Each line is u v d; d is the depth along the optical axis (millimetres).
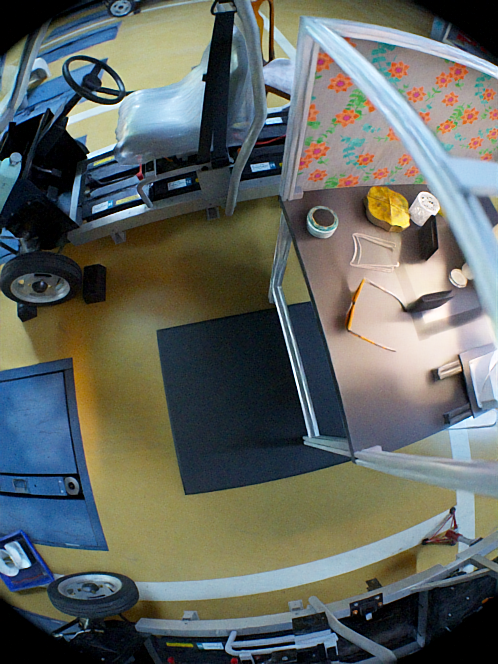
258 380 1558
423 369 775
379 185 936
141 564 1288
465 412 712
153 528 1353
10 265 1228
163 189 1435
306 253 860
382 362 780
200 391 1542
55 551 1270
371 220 884
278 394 1540
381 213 857
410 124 273
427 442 1469
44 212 1221
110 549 1304
